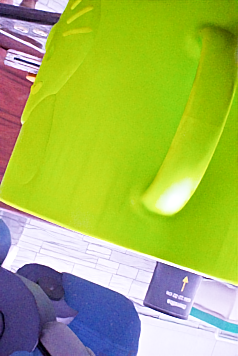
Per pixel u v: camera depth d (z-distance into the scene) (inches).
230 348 102.99
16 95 67.14
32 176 8.87
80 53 8.85
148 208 8.28
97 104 8.60
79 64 8.85
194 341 98.78
